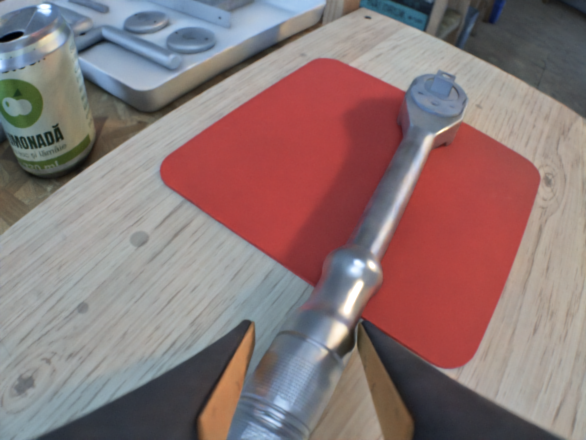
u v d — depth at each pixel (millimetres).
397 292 176
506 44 2437
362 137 238
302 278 178
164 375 90
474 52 2250
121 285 167
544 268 194
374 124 247
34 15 217
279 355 130
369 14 361
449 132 227
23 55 197
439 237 197
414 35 344
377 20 354
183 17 446
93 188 199
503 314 176
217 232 189
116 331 155
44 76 213
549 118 289
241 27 437
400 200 183
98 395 138
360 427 141
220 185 204
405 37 338
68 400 134
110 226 185
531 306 179
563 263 198
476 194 219
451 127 223
